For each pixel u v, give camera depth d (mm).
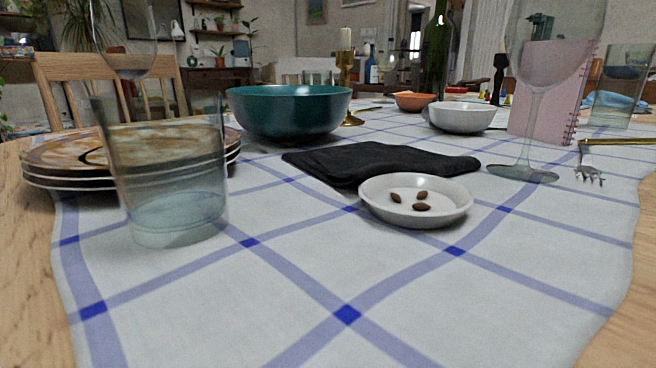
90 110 3301
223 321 152
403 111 805
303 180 333
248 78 3972
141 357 133
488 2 2725
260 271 188
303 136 449
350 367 129
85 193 298
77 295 168
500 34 2721
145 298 166
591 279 181
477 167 356
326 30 4296
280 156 417
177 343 140
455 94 1271
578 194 298
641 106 864
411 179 299
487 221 248
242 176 344
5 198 289
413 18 10184
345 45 588
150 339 141
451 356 134
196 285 176
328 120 444
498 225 242
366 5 3756
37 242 219
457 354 135
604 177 342
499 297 167
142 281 179
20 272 188
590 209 268
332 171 326
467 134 541
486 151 443
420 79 876
